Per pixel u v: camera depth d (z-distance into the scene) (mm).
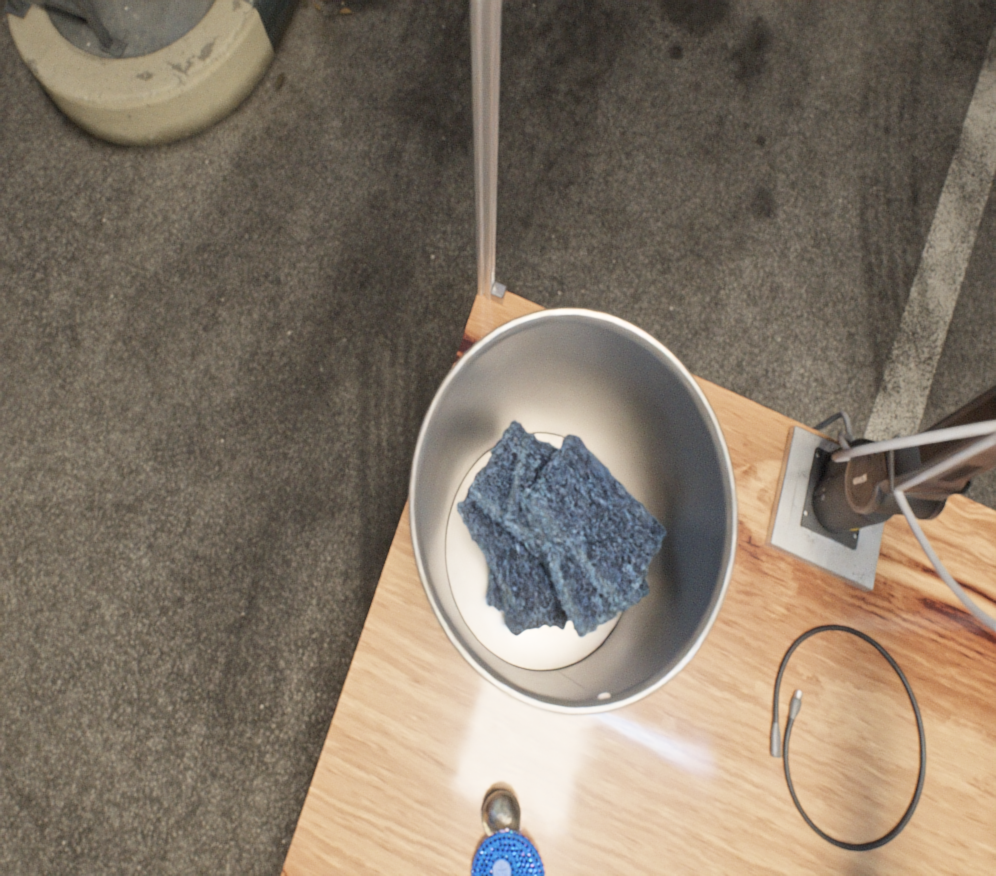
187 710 1457
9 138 1787
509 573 664
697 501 545
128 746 1439
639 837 712
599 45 1866
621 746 732
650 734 735
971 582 776
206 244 1716
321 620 1504
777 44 1873
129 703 1459
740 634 761
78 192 1750
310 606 1511
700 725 738
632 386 579
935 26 1893
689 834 713
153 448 1592
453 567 770
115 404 1616
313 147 1784
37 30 1691
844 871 705
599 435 735
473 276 1699
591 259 1713
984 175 1781
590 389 638
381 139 1791
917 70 1857
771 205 1754
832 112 1822
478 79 510
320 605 1511
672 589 582
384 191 1754
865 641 760
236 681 1472
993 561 781
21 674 1471
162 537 1543
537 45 1865
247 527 1550
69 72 1661
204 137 1790
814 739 735
